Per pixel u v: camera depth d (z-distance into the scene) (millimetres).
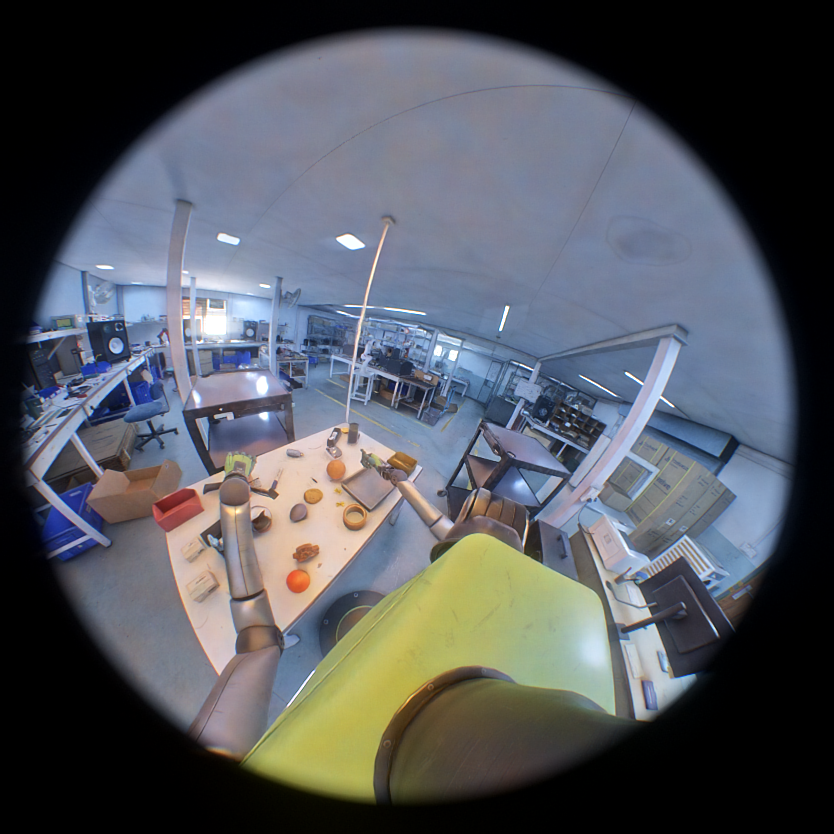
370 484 778
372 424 2843
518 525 162
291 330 4938
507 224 465
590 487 758
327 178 323
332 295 2943
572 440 2950
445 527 466
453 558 92
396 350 3892
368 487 757
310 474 712
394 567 953
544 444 2499
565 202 215
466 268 1038
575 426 3359
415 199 464
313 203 481
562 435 3046
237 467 305
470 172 258
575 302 777
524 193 266
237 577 144
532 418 3653
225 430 794
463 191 360
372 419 3013
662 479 642
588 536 647
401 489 572
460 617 54
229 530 181
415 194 430
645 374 859
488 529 153
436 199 442
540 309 1169
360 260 1271
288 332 4872
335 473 691
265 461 664
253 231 620
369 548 1042
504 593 67
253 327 3318
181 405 1385
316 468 759
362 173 316
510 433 1250
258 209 417
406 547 1125
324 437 1006
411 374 4230
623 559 351
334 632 456
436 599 63
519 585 71
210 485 386
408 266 1264
